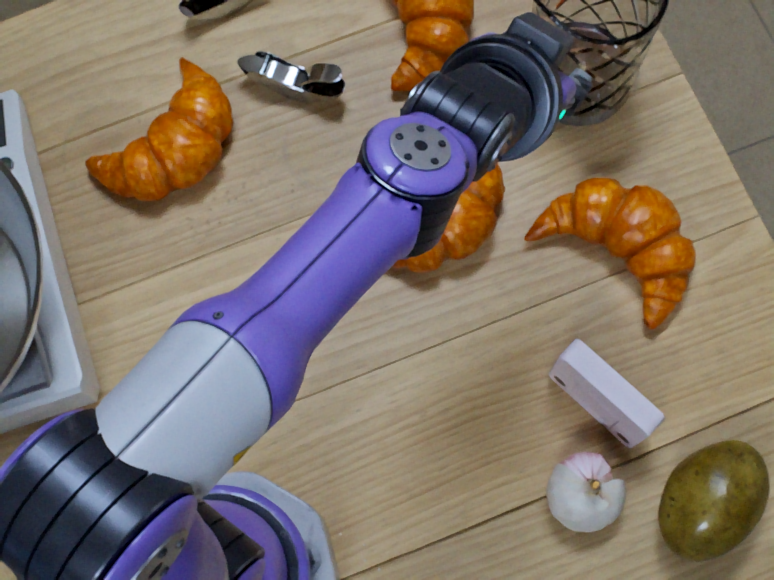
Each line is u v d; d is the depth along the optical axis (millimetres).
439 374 853
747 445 783
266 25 942
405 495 827
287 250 447
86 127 920
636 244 832
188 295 876
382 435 840
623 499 786
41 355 792
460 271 876
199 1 937
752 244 876
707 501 753
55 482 367
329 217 455
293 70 903
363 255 451
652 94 915
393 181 461
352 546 817
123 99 926
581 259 876
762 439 831
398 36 936
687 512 759
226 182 902
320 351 860
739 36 1878
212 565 503
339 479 832
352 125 913
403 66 901
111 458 378
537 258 877
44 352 796
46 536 363
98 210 898
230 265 882
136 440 384
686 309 862
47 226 853
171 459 387
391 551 816
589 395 800
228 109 887
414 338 861
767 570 804
